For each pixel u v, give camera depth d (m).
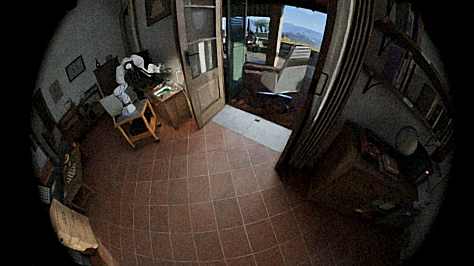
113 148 1.351
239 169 1.335
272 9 2.548
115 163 1.179
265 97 2.392
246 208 1.039
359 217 0.725
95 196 0.720
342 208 0.795
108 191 0.865
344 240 0.660
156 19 1.003
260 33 15.790
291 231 0.858
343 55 0.465
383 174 0.408
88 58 0.999
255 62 4.197
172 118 1.531
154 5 0.840
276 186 1.198
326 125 0.811
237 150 1.511
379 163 0.460
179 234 0.792
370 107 0.595
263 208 1.038
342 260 0.492
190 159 1.388
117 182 0.998
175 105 1.502
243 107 2.128
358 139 0.616
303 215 0.959
